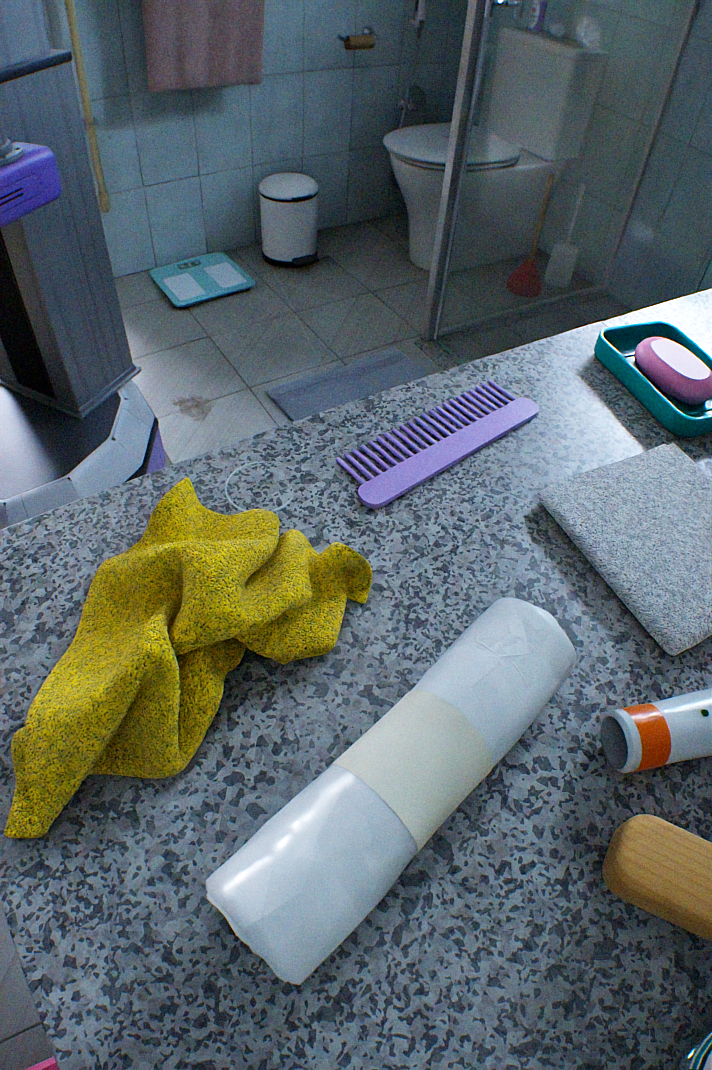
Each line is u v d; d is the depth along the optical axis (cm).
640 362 49.9
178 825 27.4
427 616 35.3
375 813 23.4
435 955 24.6
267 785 28.9
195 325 198.1
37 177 87.2
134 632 31.7
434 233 215.6
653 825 25.2
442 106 232.9
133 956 23.8
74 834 26.7
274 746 30.1
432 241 218.6
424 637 34.5
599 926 25.6
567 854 27.5
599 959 24.7
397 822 23.6
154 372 181.7
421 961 24.5
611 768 30.3
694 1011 23.3
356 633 34.4
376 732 26.4
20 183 85.1
